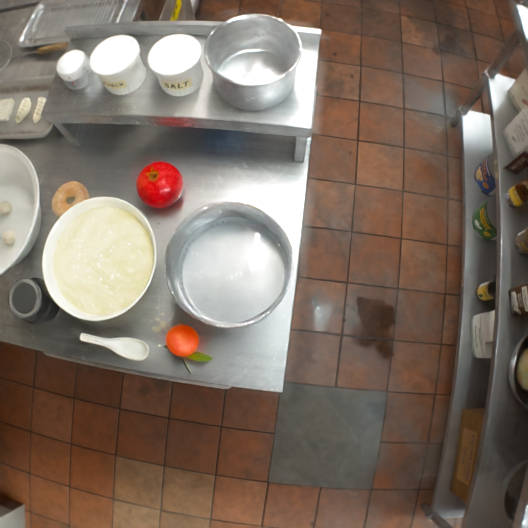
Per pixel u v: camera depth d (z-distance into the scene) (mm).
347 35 1989
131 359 816
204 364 829
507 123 1408
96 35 779
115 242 796
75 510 1585
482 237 1632
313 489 1608
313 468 1625
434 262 1773
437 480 1492
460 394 1535
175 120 760
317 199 1827
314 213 1816
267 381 822
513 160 1295
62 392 1687
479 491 1175
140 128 922
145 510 1593
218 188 892
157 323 844
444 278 1760
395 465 1621
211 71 695
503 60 1321
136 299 753
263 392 1687
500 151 1386
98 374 1703
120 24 752
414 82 1935
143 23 750
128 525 1578
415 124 1892
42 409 1672
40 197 896
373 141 1875
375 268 1771
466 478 1346
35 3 1082
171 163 904
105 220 804
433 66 1956
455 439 1502
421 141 1876
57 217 887
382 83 1933
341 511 1587
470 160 1709
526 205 1349
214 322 725
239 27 696
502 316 1281
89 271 787
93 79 766
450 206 1818
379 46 1976
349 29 1997
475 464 1222
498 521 1148
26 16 1068
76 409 1674
